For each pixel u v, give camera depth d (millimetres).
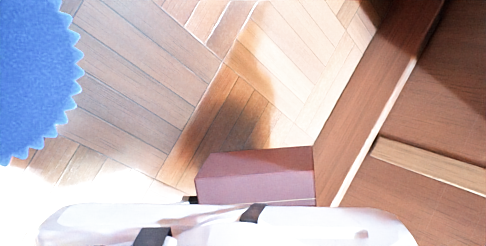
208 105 363
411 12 461
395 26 467
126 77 307
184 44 329
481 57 401
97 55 288
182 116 349
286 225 218
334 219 230
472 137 376
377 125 433
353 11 447
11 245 292
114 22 289
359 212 244
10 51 187
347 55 465
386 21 479
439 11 441
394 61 449
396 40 459
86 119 298
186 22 324
